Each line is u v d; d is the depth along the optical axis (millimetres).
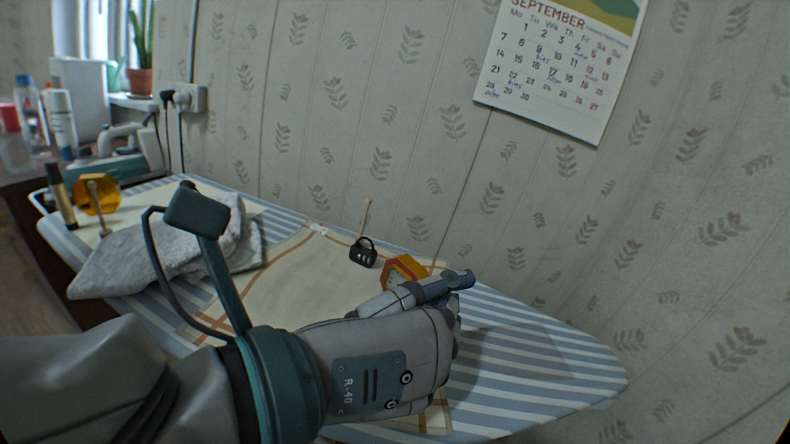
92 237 246
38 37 589
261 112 521
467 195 501
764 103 163
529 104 398
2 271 567
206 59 492
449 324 137
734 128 211
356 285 349
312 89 478
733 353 154
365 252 385
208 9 439
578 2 306
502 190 481
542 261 521
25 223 290
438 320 132
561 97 379
